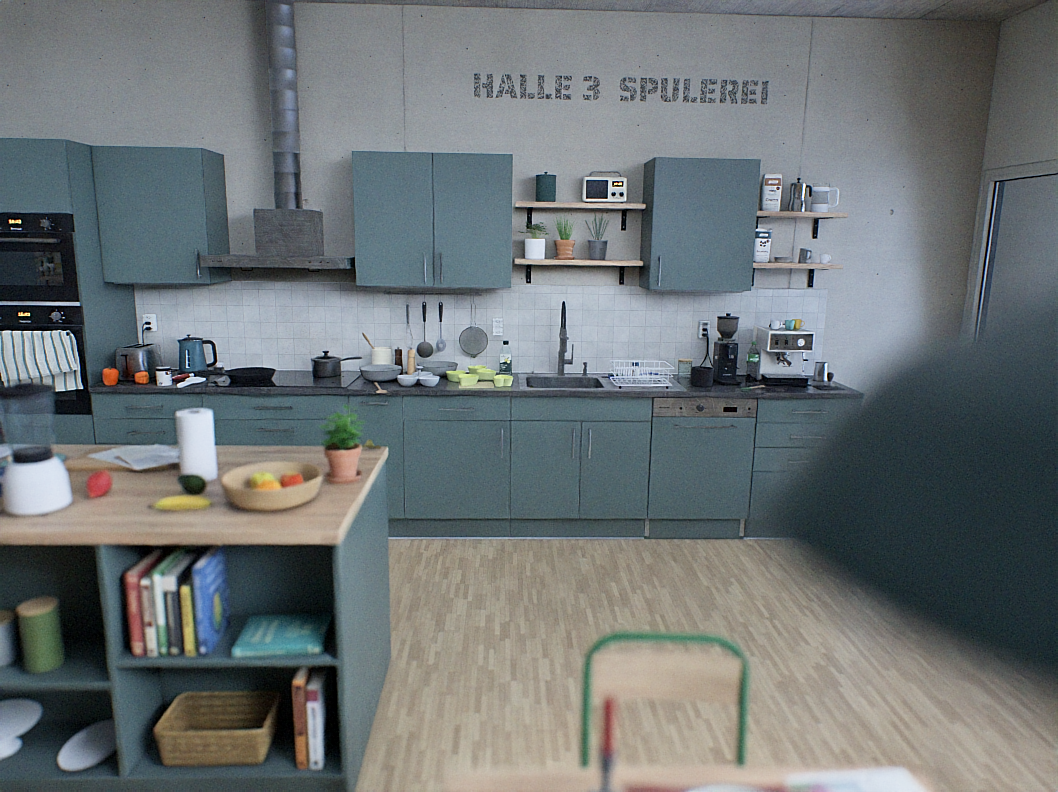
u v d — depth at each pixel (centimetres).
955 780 246.3
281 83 416.4
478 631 336.1
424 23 433.9
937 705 286.8
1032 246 472.7
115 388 407.3
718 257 431.9
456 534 440.2
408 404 417.0
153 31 429.5
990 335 36.1
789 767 142.3
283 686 249.9
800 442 429.8
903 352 41.3
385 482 295.0
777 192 444.6
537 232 446.3
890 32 444.2
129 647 225.1
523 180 453.4
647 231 441.2
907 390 35.9
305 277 460.1
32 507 216.0
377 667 279.4
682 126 450.5
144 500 232.1
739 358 479.1
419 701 284.1
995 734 270.1
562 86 443.5
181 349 440.5
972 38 446.5
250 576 241.8
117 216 415.4
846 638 335.1
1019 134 428.6
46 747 237.6
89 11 426.2
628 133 450.2
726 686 172.2
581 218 459.1
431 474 425.6
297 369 470.2
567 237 461.1
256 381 423.5
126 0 425.8
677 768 141.5
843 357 482.5
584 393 417.4
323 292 461.3
